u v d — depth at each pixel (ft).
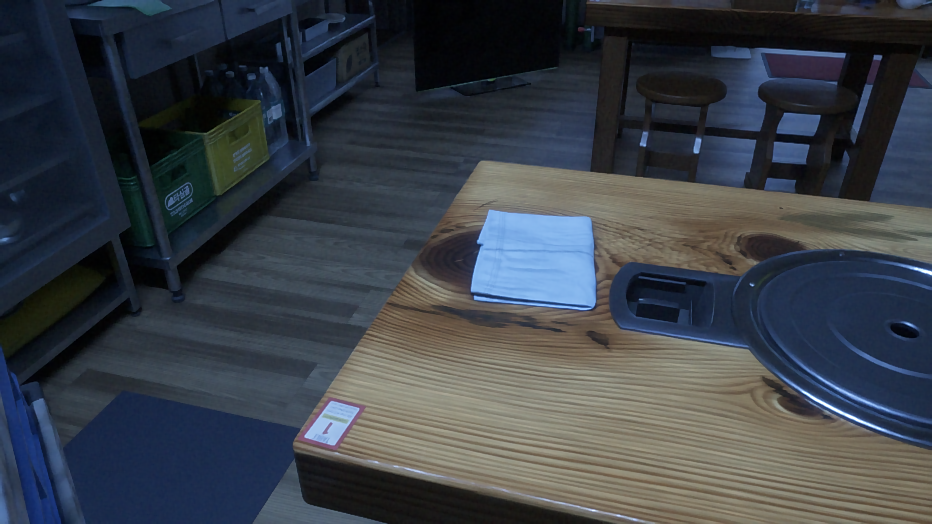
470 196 3.594
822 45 7.848
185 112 8.347
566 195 3.599
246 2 7.206
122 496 4.829
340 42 11.707
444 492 2.014
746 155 10.074
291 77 9.847
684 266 2.989
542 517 1.951
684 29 7.892
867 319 2.620
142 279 7.259
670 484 1.972
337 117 11.559
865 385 2.304
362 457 2.065
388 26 16.796
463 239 3.202
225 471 5.018
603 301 2.763
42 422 1.589
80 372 5.979
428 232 8.113
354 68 12.017
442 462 2.046
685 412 2.222
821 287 2.827
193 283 7.188
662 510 1.895
